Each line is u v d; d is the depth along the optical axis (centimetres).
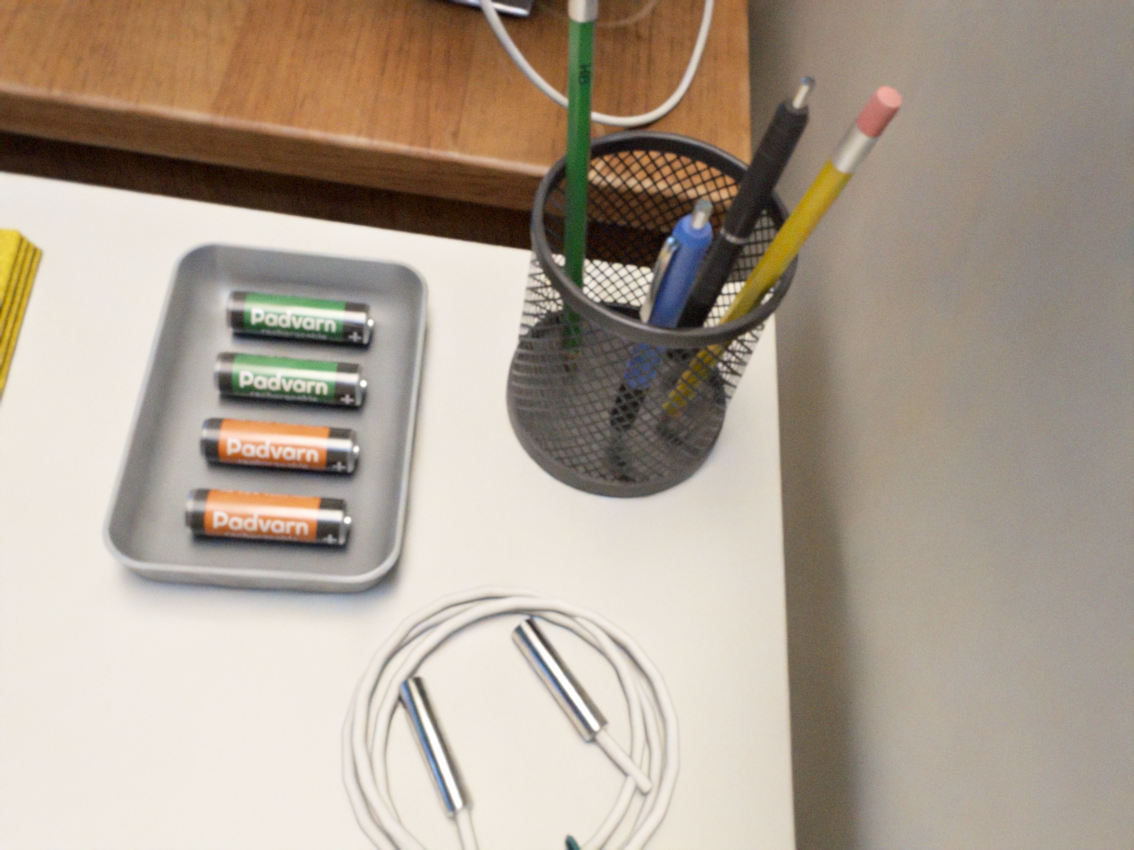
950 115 34.8
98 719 33.3
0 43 50.6
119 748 33.0
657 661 36.7
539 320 43.4
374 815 32.9
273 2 54.6
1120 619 22.4
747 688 36.6
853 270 42.4
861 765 35.1
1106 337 24.2
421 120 51.8
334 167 51.9
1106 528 23.3
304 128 50.5
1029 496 26.7
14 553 35.6
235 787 32.8
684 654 36.9
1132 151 24.2
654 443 36.8
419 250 44.4
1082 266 25.6
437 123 51.8
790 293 51.2
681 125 54.0
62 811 31.9
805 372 47.1
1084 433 24.6
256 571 34.1
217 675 34.5
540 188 33.7
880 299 38.9
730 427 42.0
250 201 57.1
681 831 33.9
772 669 37.1
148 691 33.9
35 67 50.1
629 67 55.7
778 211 34.8
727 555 39.1
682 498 40.1
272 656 35.0
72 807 32.0
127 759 32.8
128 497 35.5
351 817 32.8
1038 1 29.7
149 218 43.4
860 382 39.9
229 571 34.0
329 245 43.9
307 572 36.3
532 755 34.5
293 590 36.2
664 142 35.8
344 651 35.4
